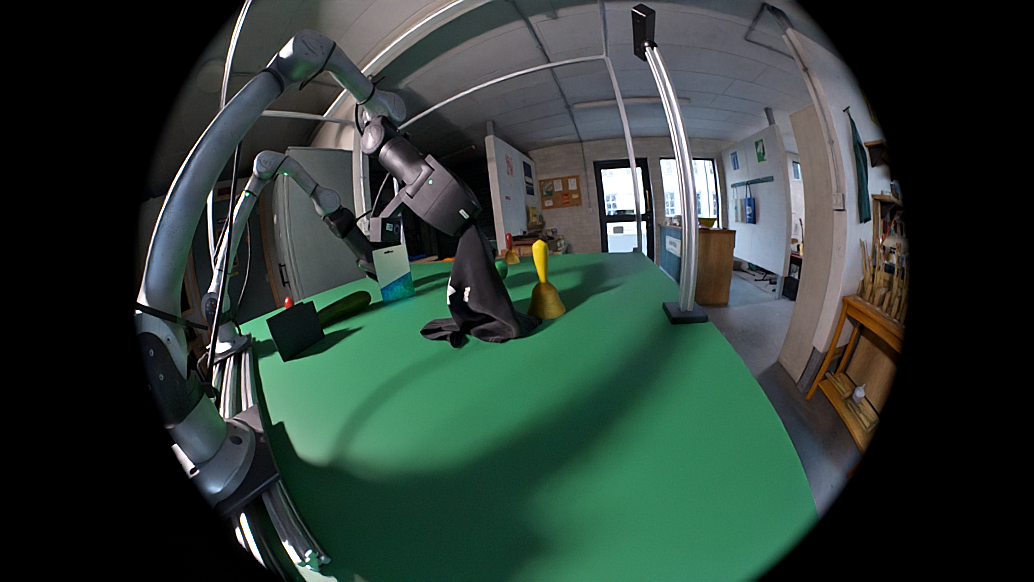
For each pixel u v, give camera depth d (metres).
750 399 0.095
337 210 0.446
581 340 0.263
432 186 0.288
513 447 0.126
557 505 0.077
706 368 0.155
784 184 1.125
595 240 3.885
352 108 0.877
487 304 0.289
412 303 0.490
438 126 2.275
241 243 0.994
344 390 0.178
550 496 0.084
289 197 0.627
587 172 3.603
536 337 0.287
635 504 0.064
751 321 1.362
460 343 0.285
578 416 0.148
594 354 0.229
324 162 0.781
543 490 0.089
